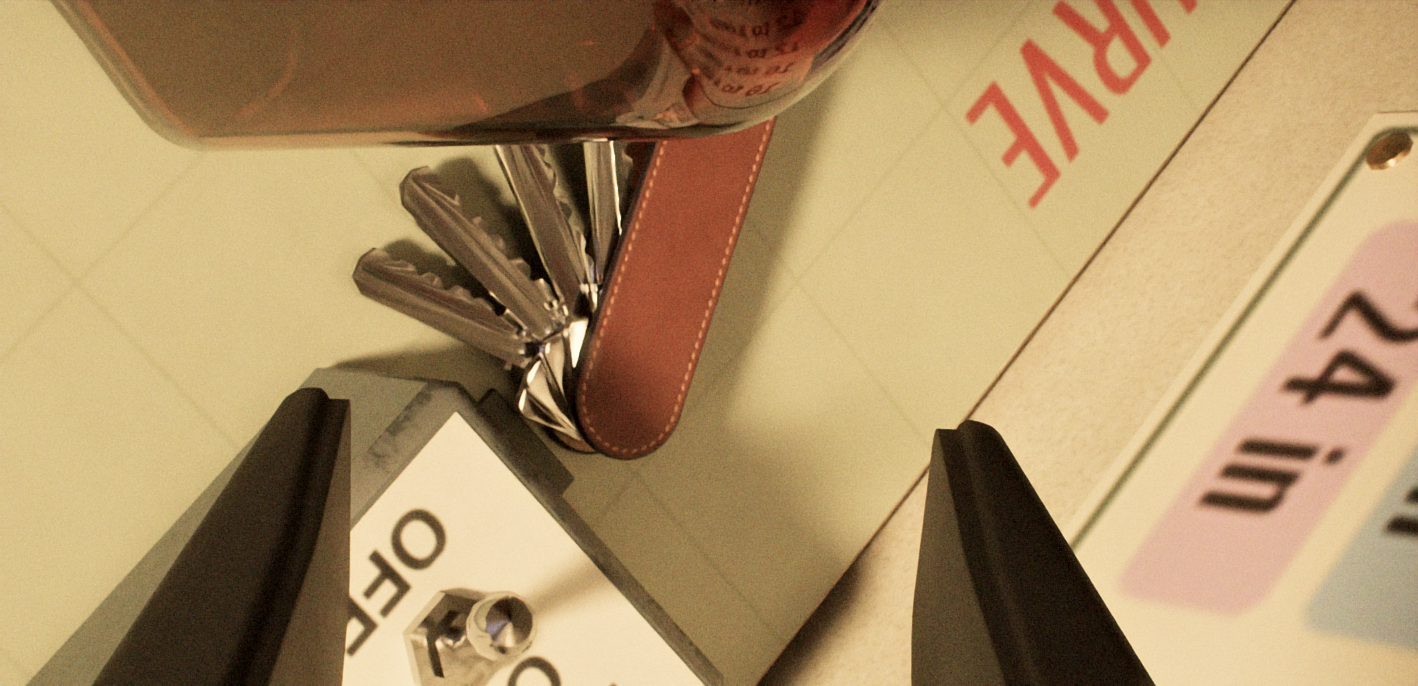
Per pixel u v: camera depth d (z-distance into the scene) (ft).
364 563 1.274
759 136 1.518
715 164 1.502
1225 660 1.370
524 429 1.496
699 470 1.574
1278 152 1.725
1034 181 1.712
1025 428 1.663
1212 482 1.492
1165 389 1.600
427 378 1.338
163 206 1.370
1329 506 1.412
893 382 1.655
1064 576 0.357
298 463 0.370
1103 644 0.342
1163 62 1.772
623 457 1.478
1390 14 1.769
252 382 1.405
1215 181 1.746
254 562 0.345
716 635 1.588
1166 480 1.520
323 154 1.421
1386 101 1.690
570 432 1.495
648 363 1.483
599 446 1.468
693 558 1.575
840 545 1.639
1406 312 1.499
